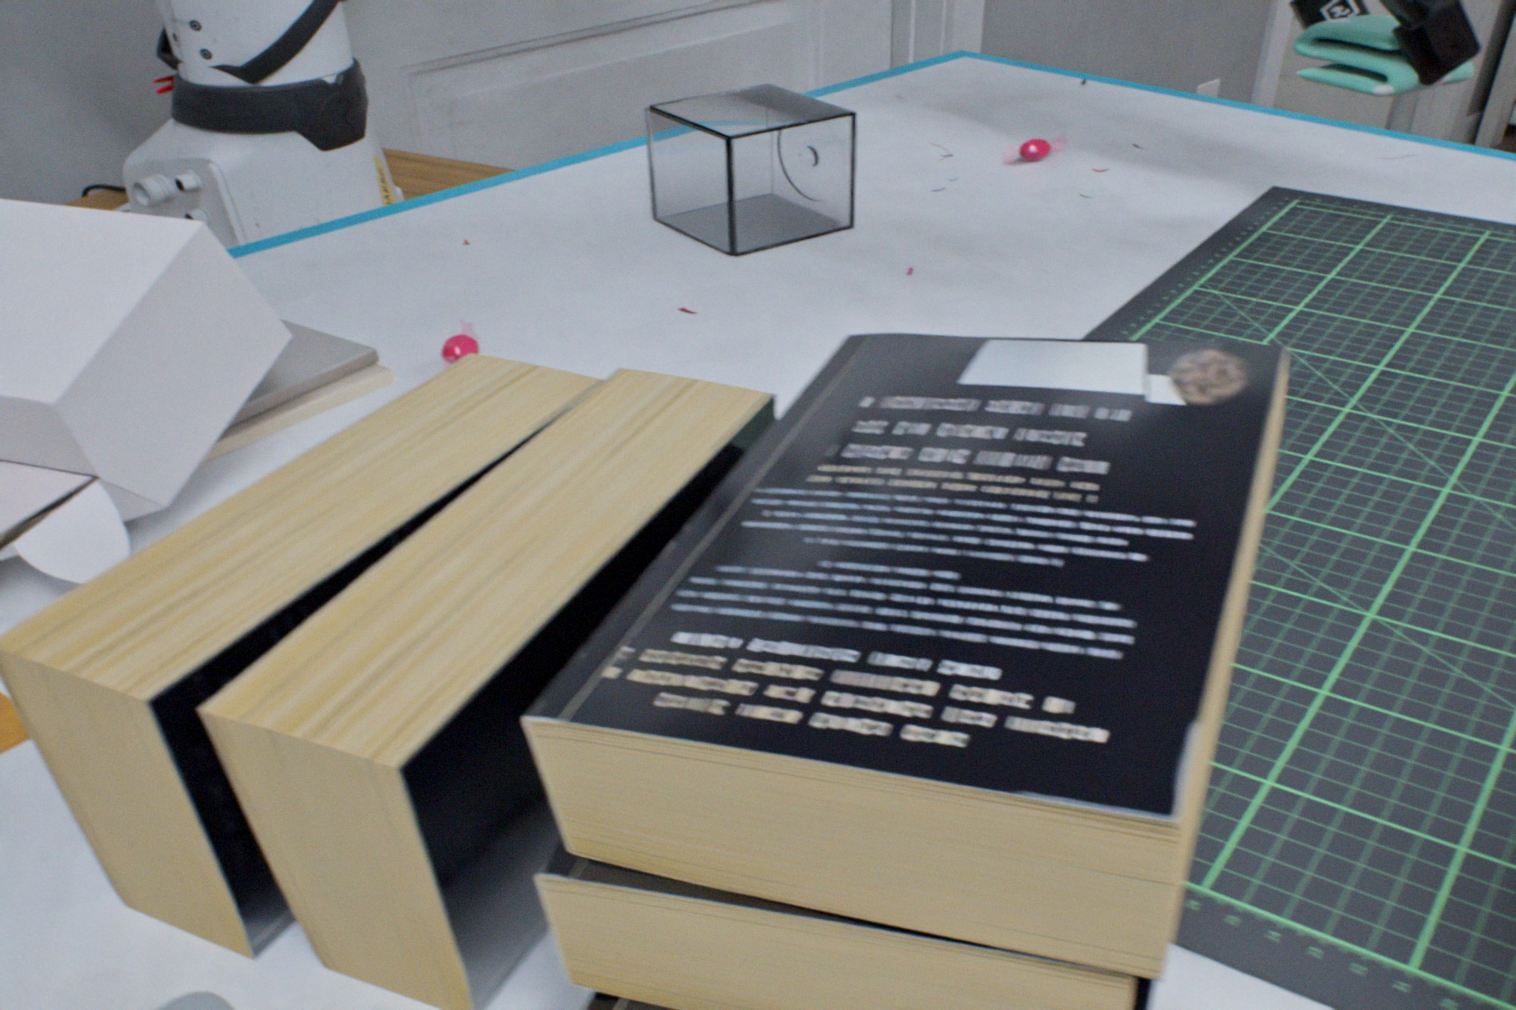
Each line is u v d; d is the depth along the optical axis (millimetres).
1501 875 369
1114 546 272
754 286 721
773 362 644
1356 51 687
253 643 315
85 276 489
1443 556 498
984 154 904
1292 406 596
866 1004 269
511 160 1642
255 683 295
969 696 237
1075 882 226
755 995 278
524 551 334
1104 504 285
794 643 255
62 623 314
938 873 236
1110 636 248
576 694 250
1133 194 835
